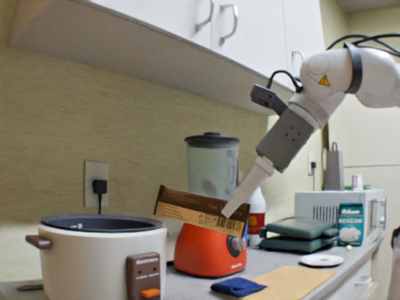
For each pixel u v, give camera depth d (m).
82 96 0.859
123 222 0.717
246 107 1.409
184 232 0.908
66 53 0.773
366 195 1.342
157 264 0.539
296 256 1.090
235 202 0.565
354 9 2.913
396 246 0.475
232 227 0.570
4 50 0.679
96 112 0.893
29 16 0.578
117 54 0.803
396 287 0.469
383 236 1.673
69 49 0.749
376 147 1.820
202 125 1.229
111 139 0.929
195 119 1.202
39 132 0.759
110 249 0.499
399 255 0.438
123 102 0.966
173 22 0.692
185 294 0.710
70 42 0.707
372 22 2.846
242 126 1.424
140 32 0.679
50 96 0.785
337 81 0.496
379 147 1.808
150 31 0.675
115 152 0.937
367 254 1.078
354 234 1.179
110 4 0.566
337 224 1.225
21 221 0.705
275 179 1.620
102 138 0.906
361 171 1.872
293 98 0.571
